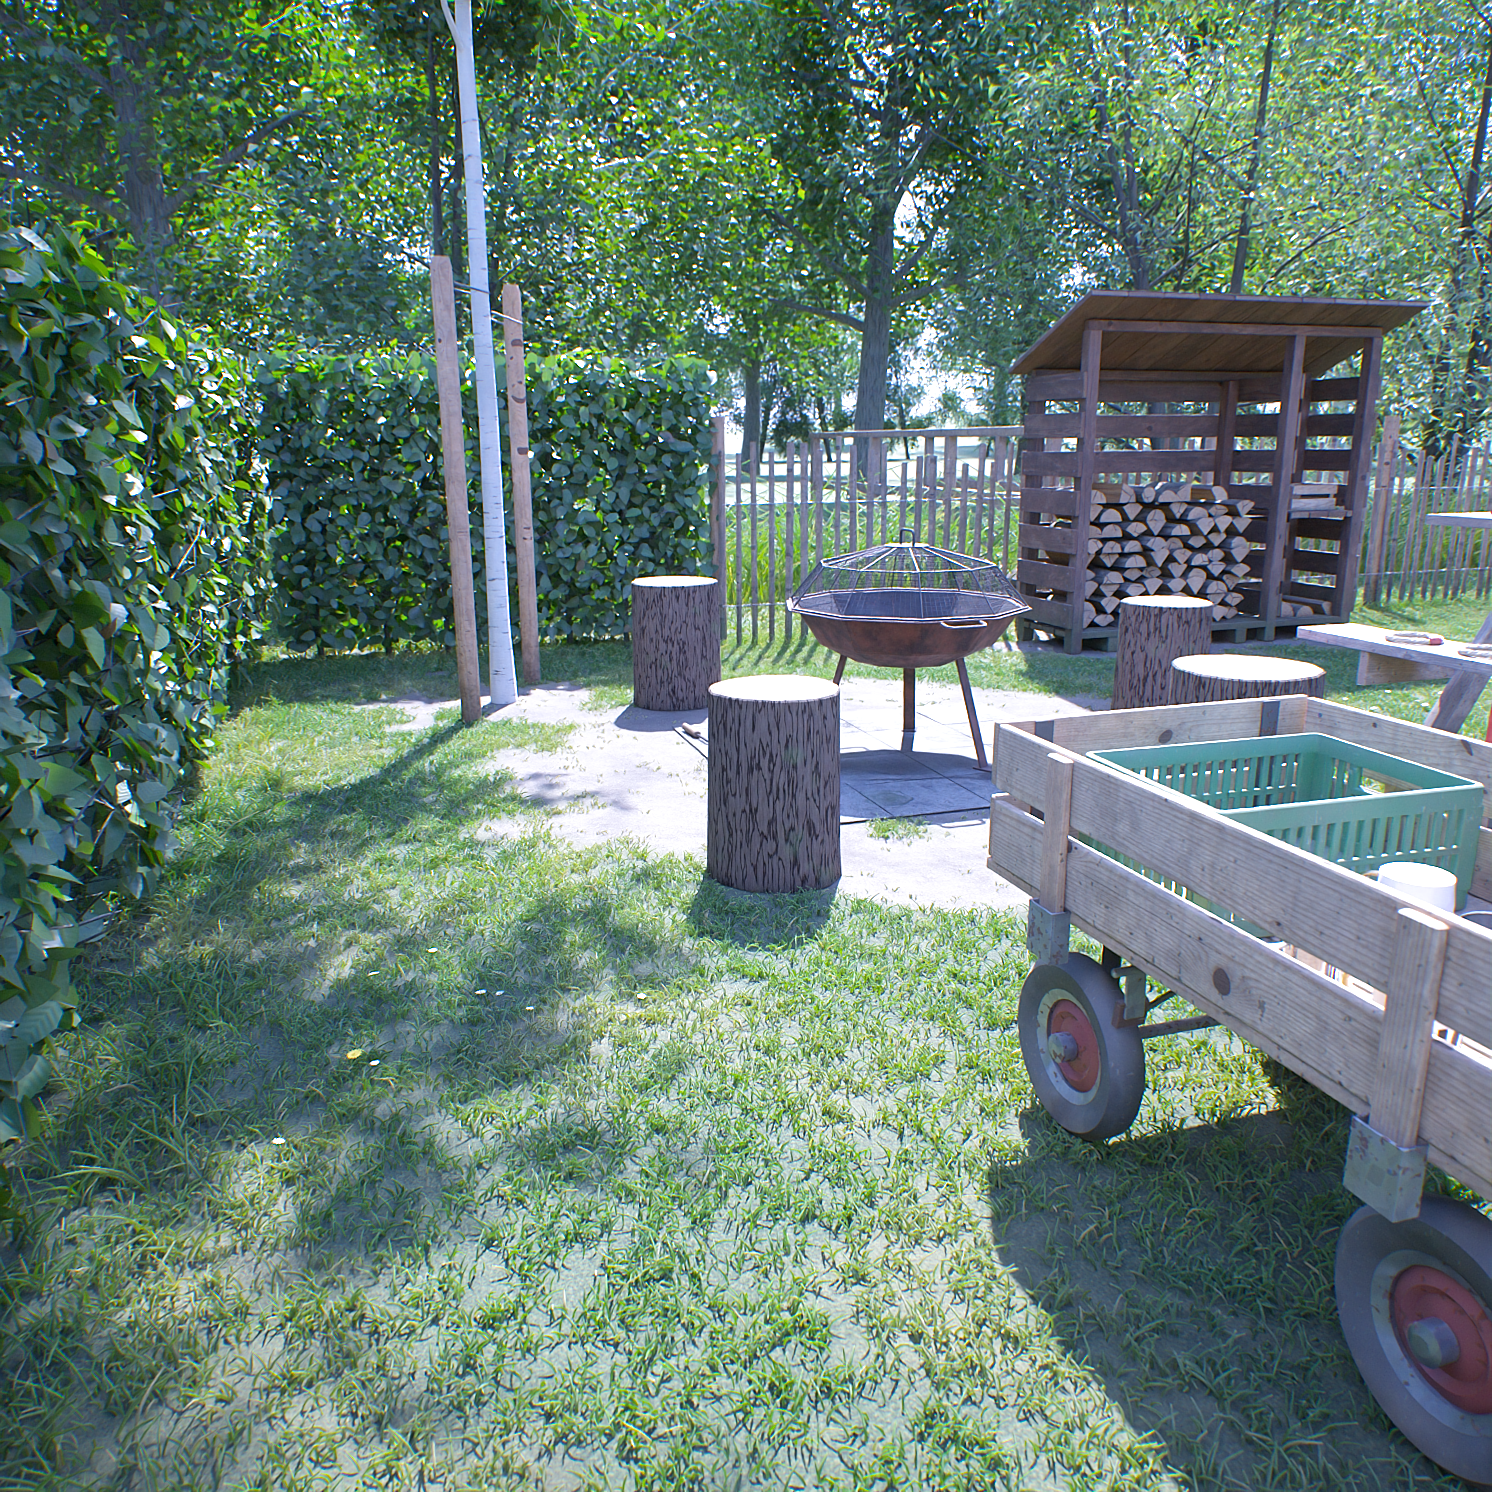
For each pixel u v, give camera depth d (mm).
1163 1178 1581
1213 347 5571
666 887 2598
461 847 2871
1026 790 1620
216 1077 1822
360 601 5236
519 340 4548
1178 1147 1632
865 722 4143
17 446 1923
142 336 2847
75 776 1739
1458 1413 1108
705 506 5606
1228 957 1254
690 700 4376
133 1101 1705
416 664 5175
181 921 2376
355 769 3597
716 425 5482
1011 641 5796
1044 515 7263
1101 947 2282
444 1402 1205
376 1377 1236
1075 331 5218
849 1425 1177
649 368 5438
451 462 3960
